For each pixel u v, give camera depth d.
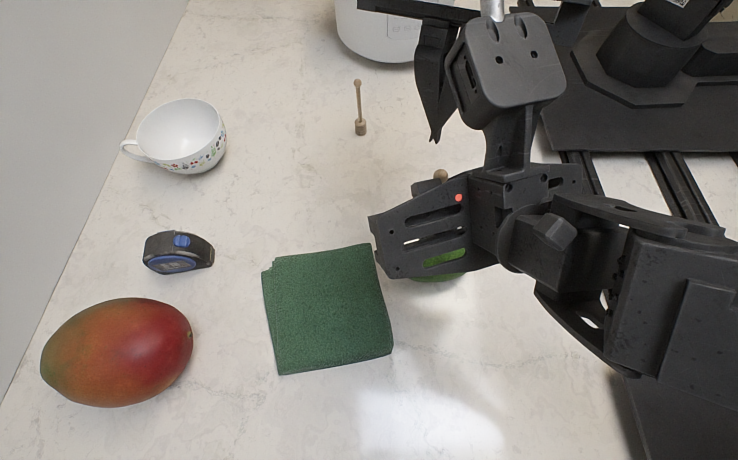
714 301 0.095
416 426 0.370
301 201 0.506
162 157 0.509
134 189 0.517
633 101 0.543
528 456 0.357
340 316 0.413
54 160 0.441
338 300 0.423
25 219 0.405
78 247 0.471
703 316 0.096
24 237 0.404
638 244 0.106
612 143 0.513
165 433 0.367
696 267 0.098
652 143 0.513
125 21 0.564
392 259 0.197
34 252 0.416
